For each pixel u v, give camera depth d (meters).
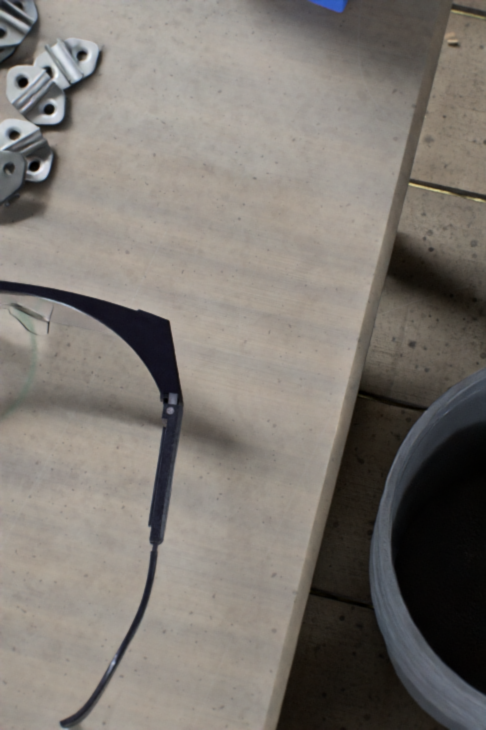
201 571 0.815
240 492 0.824
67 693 0.800
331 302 0.848
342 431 0.835
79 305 0.796
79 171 0.866
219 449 0.830
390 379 1.631
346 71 0.880
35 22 0.888
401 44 0.884
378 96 0.876
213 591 0.812
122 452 0.829
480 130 1.695
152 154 0.869
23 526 0.820
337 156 0.868
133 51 0.883
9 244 0.857
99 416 0.834
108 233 0.858
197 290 0.850
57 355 0.842
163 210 0.861
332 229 0.858
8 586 0.813
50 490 0.825
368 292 0.850
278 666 0.803
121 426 0.833
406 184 0.869
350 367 0.840
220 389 0.837
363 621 1.572
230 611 0.810
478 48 1.718
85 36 0.885
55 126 0.873
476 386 1.323
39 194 0.863
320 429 0.832
